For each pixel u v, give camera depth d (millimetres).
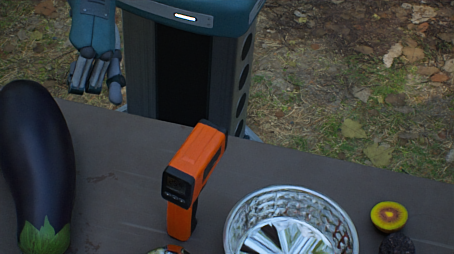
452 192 1179
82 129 1219
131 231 1103
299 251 1092
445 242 1120
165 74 1785
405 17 2749
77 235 1094
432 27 2725
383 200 1162
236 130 1890
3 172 1084
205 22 1349
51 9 2675
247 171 1183
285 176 1181
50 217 1031
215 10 1329
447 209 1158
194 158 1013
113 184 1154
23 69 2489
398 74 2567
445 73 2582
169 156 1194
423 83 2547
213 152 1024
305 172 1188
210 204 1141
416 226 1135
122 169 1173
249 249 1090
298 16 2724
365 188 1175
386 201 1129
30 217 1029
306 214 1115
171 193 1020
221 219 1125
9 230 1093
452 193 1178
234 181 1170
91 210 1123
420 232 1129
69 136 1119
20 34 2589
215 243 1098
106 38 923
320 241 1105
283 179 1177
